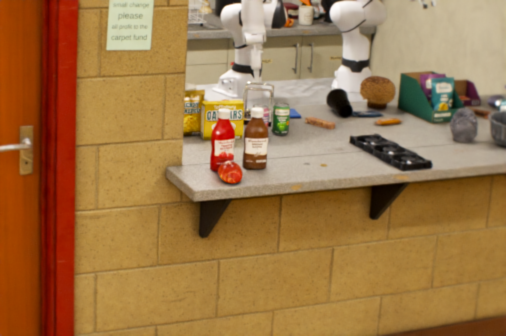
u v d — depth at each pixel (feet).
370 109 16.247
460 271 15.466
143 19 12.806
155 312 13.890
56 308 13.316
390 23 21.573
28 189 13.182
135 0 12.709
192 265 13.901
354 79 17.254
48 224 13.192
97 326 13.651
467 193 15.145
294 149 14.278
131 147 13.186
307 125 15.319
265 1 16.381
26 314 13.599
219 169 13.046
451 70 19.873
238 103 14.456
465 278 15.534
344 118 15.734
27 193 13.190
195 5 21.028
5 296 13.435
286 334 14.687
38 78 12.866
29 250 13.391
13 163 13.029
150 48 12.942
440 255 15.262
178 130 13.345
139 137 13.188
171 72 13.114
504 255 15.685
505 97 17.320
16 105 12.856
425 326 15.504
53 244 13.131
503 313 15.975
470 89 16.959
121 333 13.796
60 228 13.051
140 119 13.132
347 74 17.279
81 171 13.039
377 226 14.748
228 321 14.311
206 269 13.987
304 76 21.895
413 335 15.382
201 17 21.955
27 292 13.527
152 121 13.194
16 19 12.585
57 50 12.503
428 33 20.438
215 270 14.038
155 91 13.108
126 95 12.990
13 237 13.273
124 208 13.374
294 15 22.267
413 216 14.916
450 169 13.872
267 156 13.957
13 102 12.833
